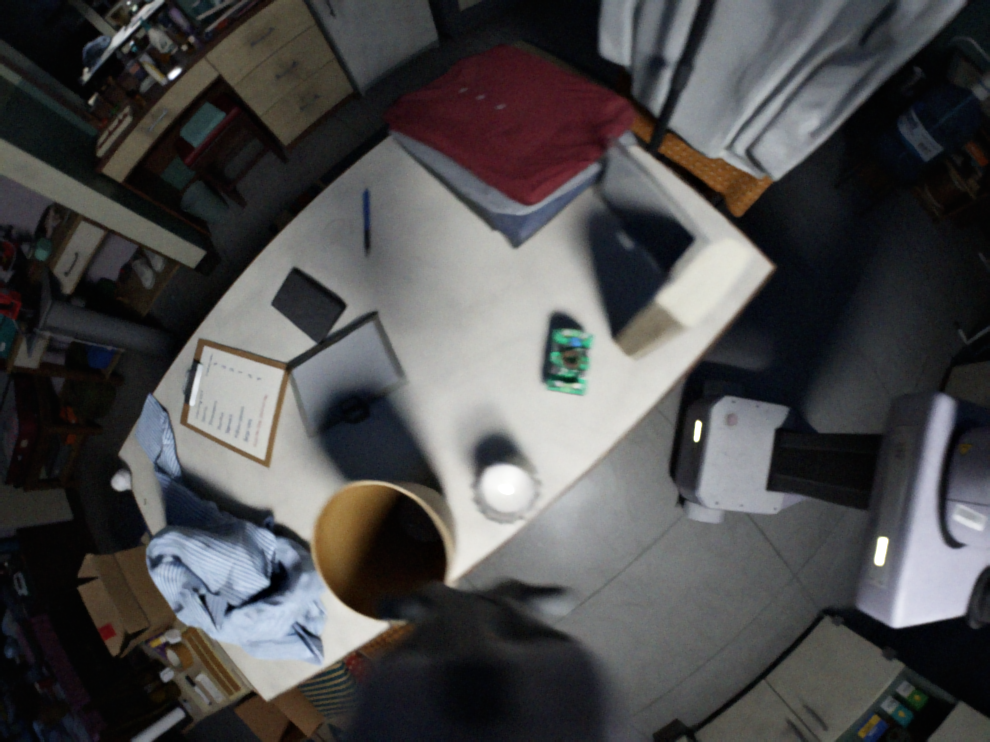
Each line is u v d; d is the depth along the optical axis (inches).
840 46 8.70
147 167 46.16
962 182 28.72
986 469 5.87
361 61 50.69
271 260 21.17
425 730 2.42
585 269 18.43
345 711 3.01
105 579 23.23
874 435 18.94
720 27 12.99
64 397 55.41
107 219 33.22
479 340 18.64
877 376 39.81
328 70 48.08
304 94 49.12
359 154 55.80
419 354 18.94
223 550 15.13
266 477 19.24
